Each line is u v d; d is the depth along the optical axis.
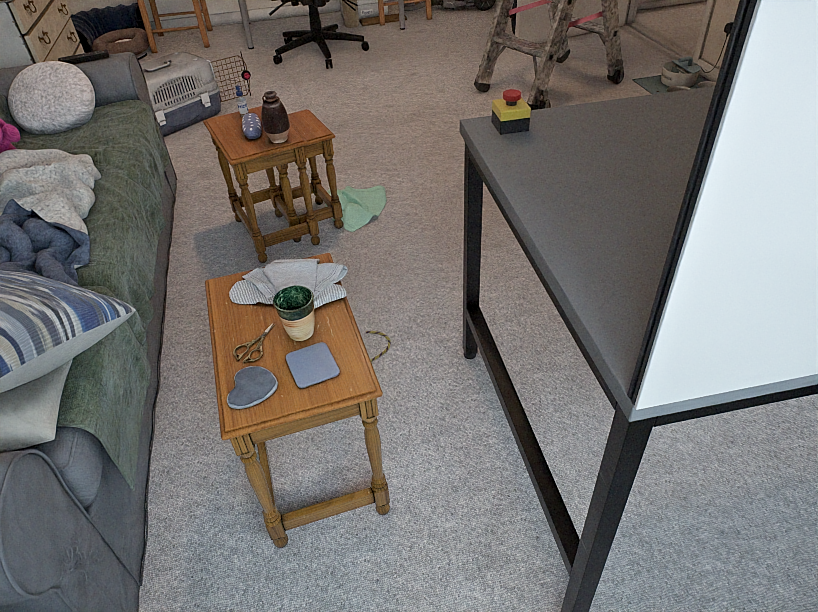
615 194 1.151
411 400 1.786
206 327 2.063
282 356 1.277
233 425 1.147
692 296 0.652
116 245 1.659
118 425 1.343
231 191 2.442
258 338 1.315
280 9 4.615
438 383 1.831
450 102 3.347
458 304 2.094
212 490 1.590
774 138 0.538
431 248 2.344
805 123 0.534
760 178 0.565
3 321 1.068
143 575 1.428
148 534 1.505
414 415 1.744
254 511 1.539
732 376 0.766
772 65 0.490
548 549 1.431
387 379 1.852
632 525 1.467
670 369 0.730
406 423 1.724
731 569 1.378
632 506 1.504
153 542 1.489
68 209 1.619
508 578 1.385
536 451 1.378
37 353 1.101
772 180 0.569
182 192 2.746
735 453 1.604
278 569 1.424
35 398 1.146
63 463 1.147
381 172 2.801
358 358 1.263
